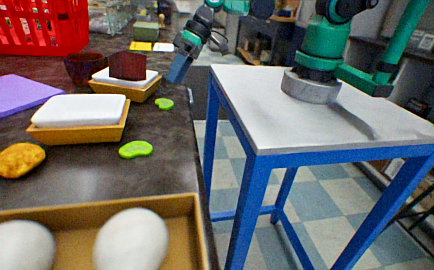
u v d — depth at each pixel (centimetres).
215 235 116.0
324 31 46.6
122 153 32.9
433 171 136.0
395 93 148.9
